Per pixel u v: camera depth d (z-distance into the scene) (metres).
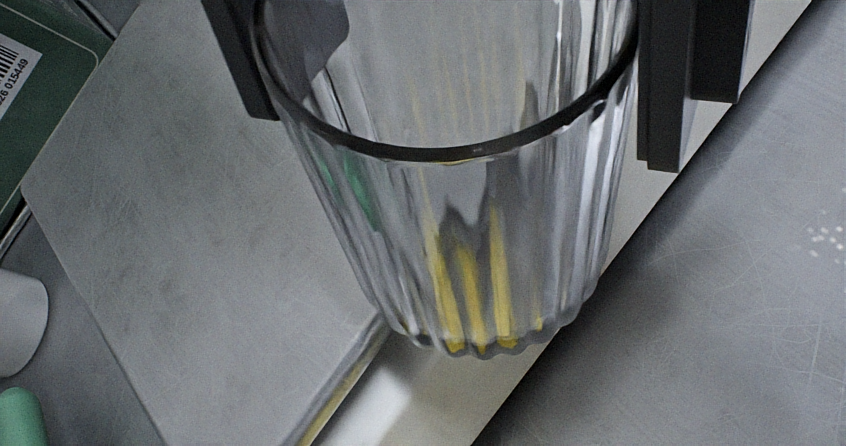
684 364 0.286
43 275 0.540
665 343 0.292
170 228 0.331
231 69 0.155
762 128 0.296
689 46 0.120
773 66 0.301
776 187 0.287
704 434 0.275
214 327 0.297
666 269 0.300
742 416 0.270
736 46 0.125
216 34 0.150
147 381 0.309
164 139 0.352
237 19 0.147
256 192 0.307
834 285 0.266
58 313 0.516
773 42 0.288
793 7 0.284
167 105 0.359
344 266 0.271
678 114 0.128
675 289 0.296
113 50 0.401
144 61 0.381
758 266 0.282
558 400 0.308
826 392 0.258
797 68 0.296
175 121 0.352
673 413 0.283
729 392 0.275
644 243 0.308
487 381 0.294
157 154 0.352
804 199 0.280
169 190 0.339
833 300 0.265
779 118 0.294
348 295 0.266
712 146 0.305
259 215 0.302
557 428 0.305
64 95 0.547
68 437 0.471
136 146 0.363
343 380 0.261
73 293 0.513
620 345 0.301
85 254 0.360
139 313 0.325
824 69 0.290
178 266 0.320
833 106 0.284
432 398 0.279
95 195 0.370
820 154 0.282
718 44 0.126
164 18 0.383
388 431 0.275
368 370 0.283
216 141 0.331
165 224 0.333
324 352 0.264
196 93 0.349
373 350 0.261
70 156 0.393
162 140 0.353
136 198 0.351
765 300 0.277
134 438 0.438
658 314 0.297
